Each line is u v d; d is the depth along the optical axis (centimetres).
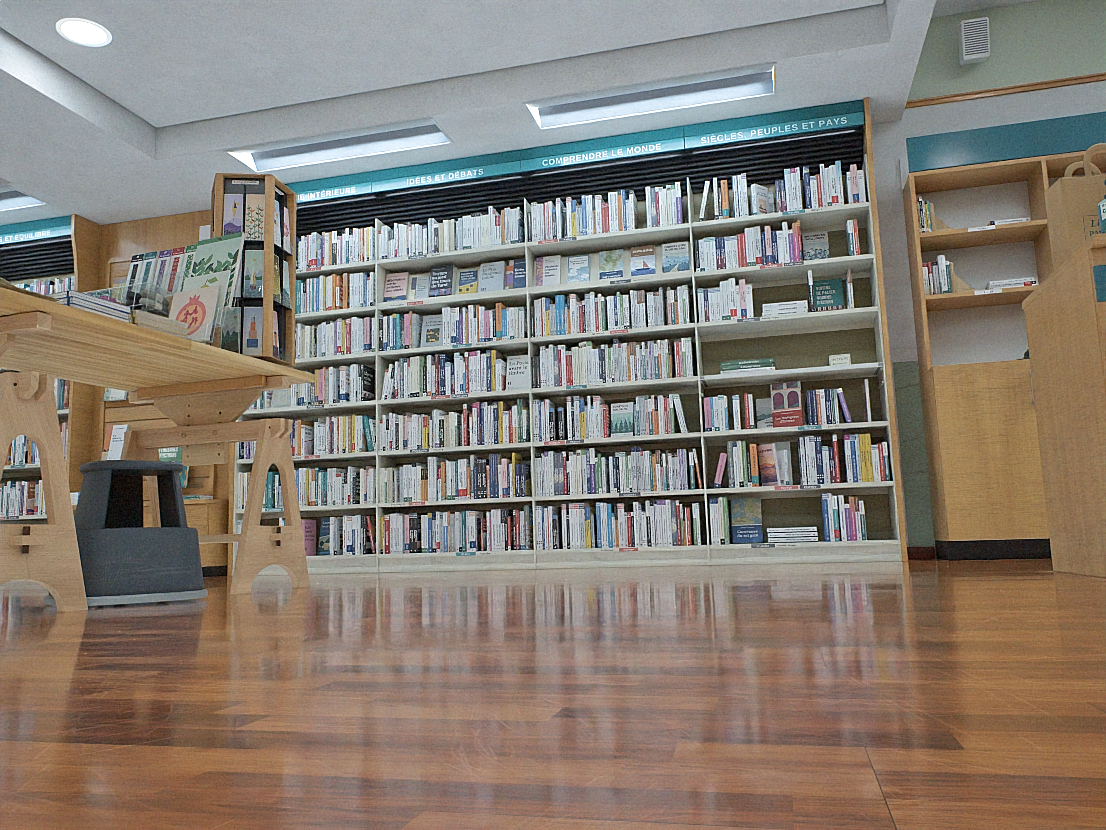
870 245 448.4
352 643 141.1
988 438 400.2
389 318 503.7
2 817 53.2
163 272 334.7
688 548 442.2
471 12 391.1
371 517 492.8
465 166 495.5
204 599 277.6
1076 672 92.8
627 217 475.3
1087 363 246.6
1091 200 279.8
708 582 285.6
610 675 100.5
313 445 517.2
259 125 473.1
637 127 467.0
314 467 528.3
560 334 475.7
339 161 497.1
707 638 133.1
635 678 97.8
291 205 354.4
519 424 475.0
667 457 454.0
